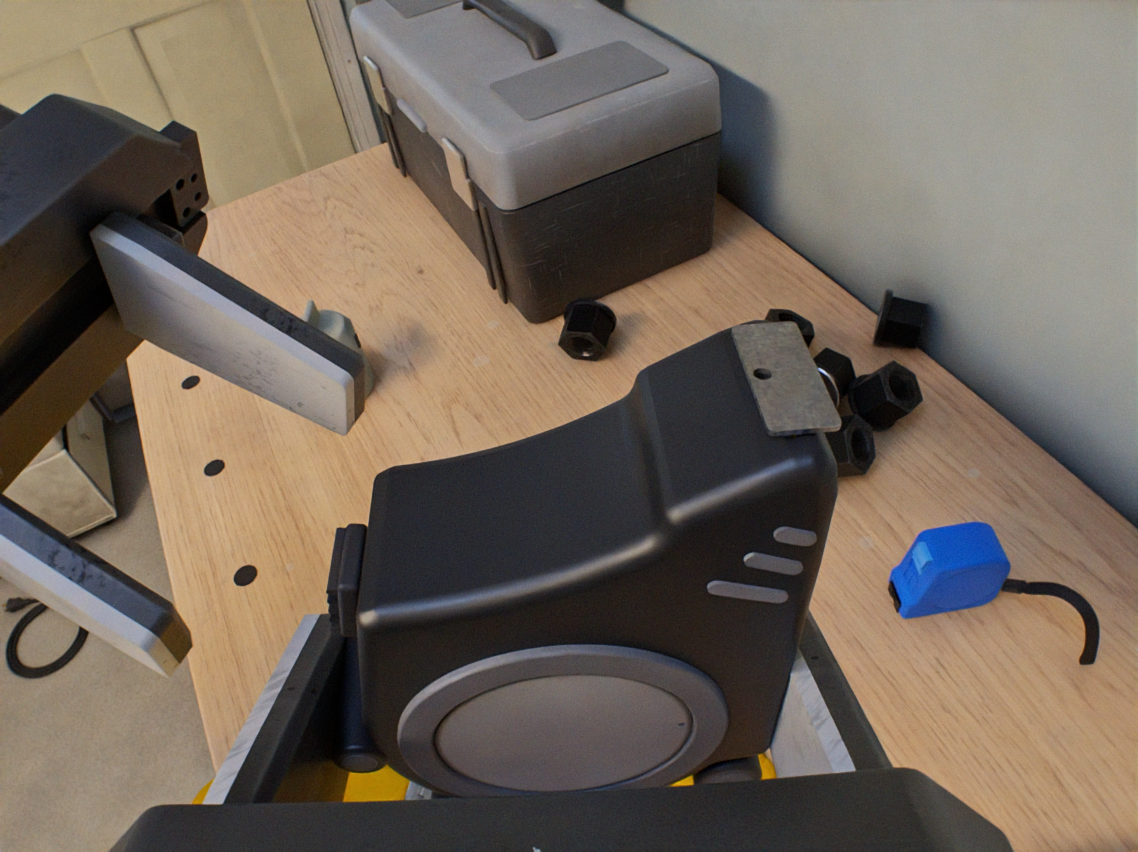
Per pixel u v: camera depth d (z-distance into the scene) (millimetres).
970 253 582
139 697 1514
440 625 110
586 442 121
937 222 599
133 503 1849
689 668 121
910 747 452
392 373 712
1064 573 509
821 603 519
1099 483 559
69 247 154
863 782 90
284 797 114
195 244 195
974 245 575
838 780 91
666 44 676
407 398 689
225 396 720
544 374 688
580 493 115
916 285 650
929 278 633
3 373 161
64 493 1674
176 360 763
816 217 731
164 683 1529
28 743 1470
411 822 90
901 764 447
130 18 1516
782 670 125
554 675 119
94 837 1339
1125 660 466
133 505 1845
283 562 592
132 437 1997
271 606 568
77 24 1476
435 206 868
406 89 743
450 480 126
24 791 1406
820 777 91
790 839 84
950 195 575
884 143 612
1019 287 553
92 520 1751
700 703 127
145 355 775
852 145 646
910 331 632
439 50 724
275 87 1747
